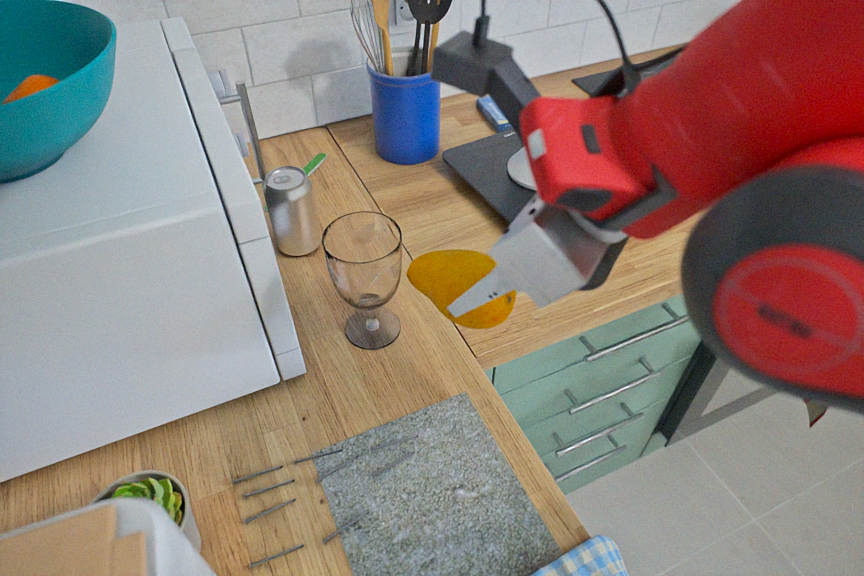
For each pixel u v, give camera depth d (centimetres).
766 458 160.0
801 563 140.5
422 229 88.0
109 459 61.2
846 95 26.4
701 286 25.2
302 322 74.8
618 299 77.7
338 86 105.6
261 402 66.2
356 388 67.6
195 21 88.6
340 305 76.9
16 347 48.5
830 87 26.3
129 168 52.0
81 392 54.7
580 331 78.2
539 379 91.2
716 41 29.0
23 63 56.5
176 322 54.1
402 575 53.0
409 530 55.9
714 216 25.2
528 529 55.9
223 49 93.0
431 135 97.9
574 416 107.1
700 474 156.7
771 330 23.1
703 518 148.2
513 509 57.3
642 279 80.4
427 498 58.1
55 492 58.7
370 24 100.6
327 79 103.9
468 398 66.5
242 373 62.6
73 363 52.1
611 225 34.9
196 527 53.6
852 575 138.5
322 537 55.5
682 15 130.0
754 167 30.8
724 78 28.5
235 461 61.1
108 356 53.3
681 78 30.8
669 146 31.7
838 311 21.4
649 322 94.6
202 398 62.5
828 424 167.5
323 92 105.2
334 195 94.1
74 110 45.6
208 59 93.0
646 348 100.9
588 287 41.3
